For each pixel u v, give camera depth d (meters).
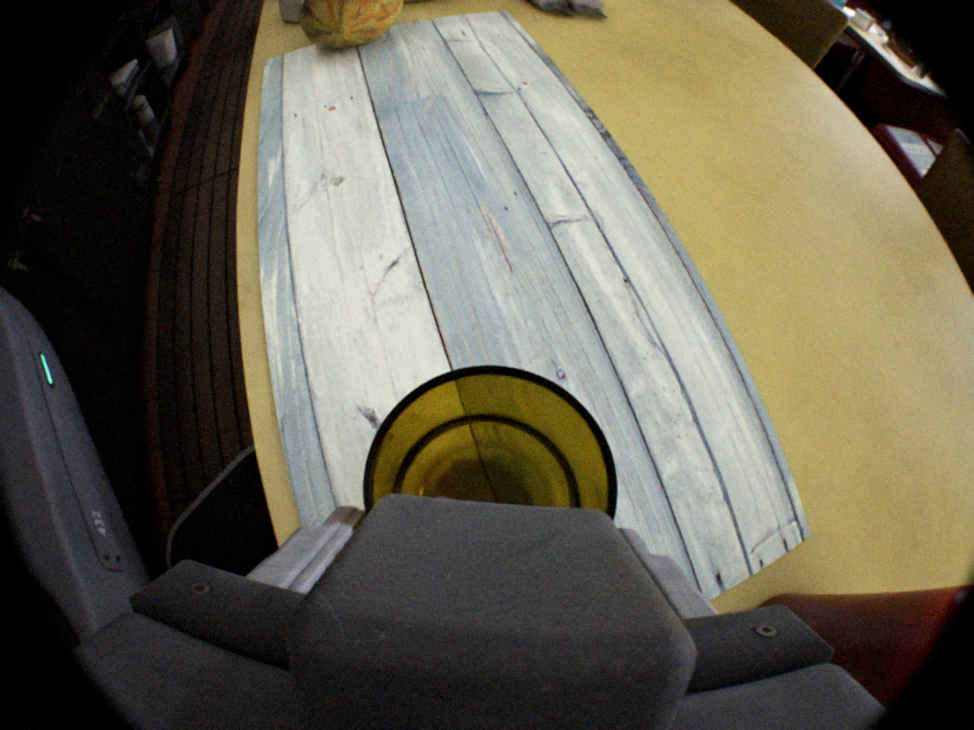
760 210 0.303
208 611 0.052
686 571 0.208
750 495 0.224
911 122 1.692
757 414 0.241
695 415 0.239
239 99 1.671
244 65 1.814
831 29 0.646
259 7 2.119
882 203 0.336
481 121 0.312
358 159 0.292
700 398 0.243
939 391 0.260
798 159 0.337
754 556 0.211
